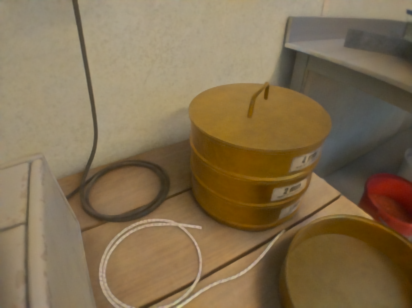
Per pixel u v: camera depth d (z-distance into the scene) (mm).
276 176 287
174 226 369
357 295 273
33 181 224
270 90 391
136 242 346
